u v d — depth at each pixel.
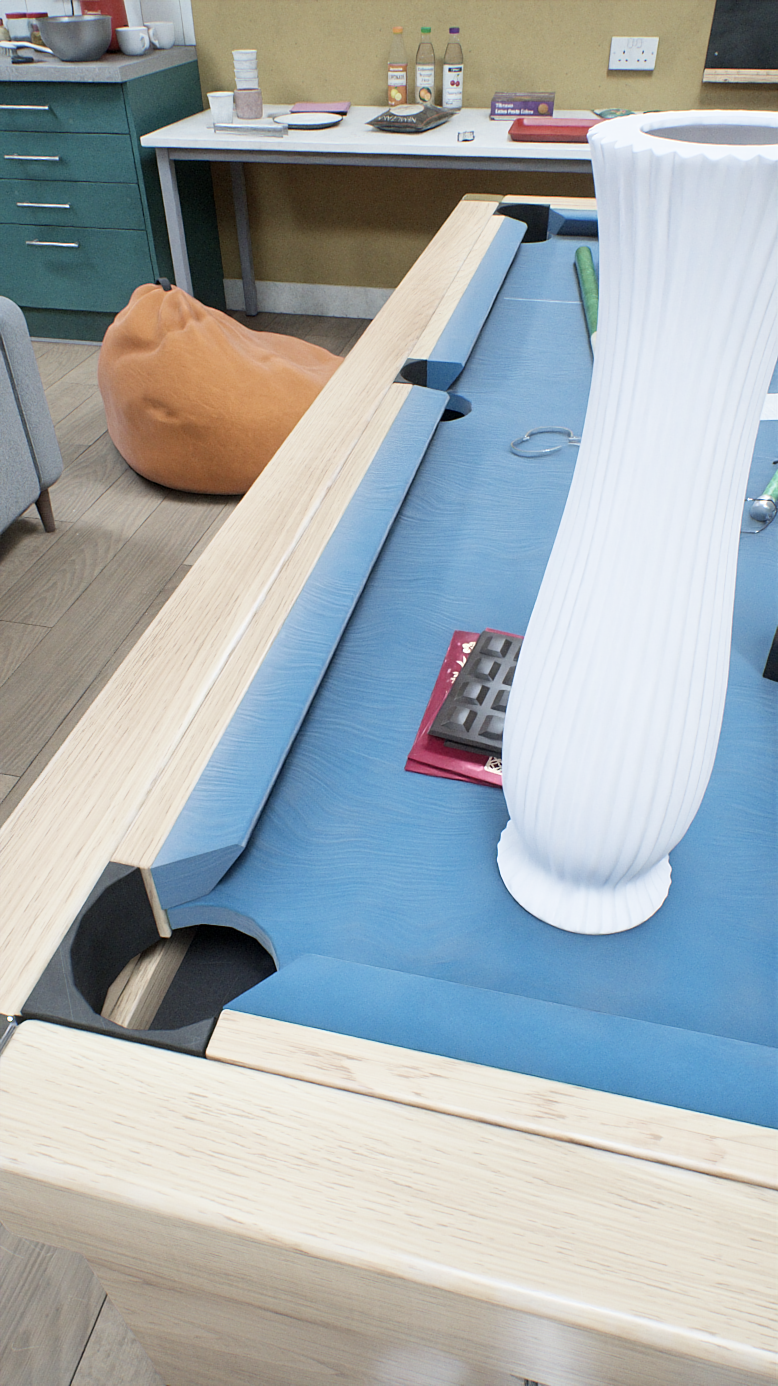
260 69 3.248
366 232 3.514
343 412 1.006
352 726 0.674
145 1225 0.402
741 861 0.573
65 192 3.113
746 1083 0.423
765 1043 0.480
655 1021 0.491
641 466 0.363
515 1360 0.400
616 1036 0.443
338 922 0.542
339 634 0.705
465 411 1.144
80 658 2.010
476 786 0.626
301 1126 0.409
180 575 2.261
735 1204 0.382
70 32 2.819
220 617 0.711
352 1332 0.555
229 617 0.711
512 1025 0.448
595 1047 0.438
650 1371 0.368
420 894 0.557
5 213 3.209
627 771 0.442
